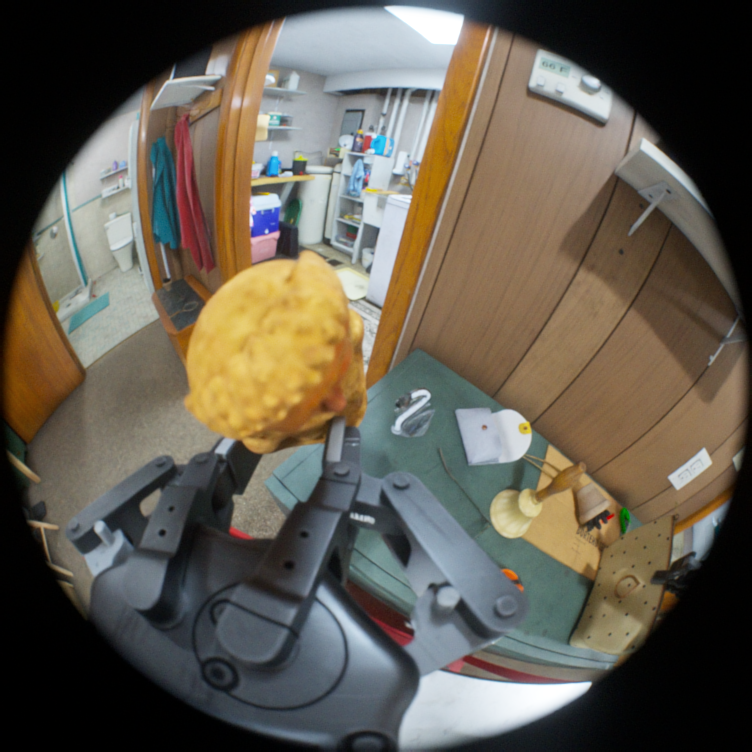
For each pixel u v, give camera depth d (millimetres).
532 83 109
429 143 277
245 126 503
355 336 96
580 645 129
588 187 183
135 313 1585
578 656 126
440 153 278
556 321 330
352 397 140
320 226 2827
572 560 266
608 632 104
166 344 1446
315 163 2435
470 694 139
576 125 128
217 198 691
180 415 1154
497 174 260
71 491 570
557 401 392
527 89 128
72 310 1348
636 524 310
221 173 605
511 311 375
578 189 196
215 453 83
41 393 603
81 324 1325
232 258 918
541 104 136
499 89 153
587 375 330
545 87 102
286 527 50
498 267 349
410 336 541
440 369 509
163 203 853
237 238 863
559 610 207
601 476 377
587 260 248
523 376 419
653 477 275
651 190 95
